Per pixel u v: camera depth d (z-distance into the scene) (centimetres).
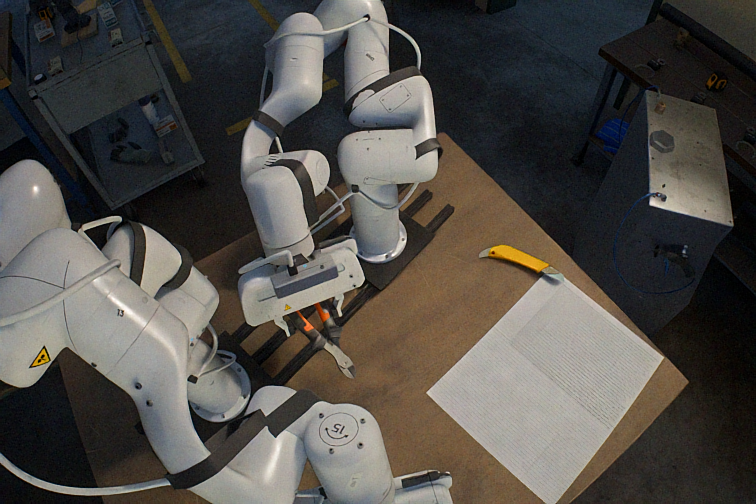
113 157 194.7
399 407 86.9
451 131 238.3
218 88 253.7
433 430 84.4
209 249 193.2
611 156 206.1
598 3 322.3
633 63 173.0
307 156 72.2
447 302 100.4
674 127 127.8
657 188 114.2
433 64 269.7
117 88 153.2
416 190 117.7
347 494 41.8
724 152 152.2
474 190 118.3
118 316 35.3
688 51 181.3
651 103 133.5
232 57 270.6
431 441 83.2
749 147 149.4
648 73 169.9
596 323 98.1
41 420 143.2
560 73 270.1
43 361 32.4
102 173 191.4
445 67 268.4
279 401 44.6
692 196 113.1
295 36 77.5
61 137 146.8
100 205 203.8
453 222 112.5
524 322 98.1
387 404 87.1
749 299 186.3
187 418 35.4
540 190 218.2
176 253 60.5
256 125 75.8
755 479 141.1
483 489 78.1
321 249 74.2
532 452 82.2
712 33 167.4
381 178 81.9
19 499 124.3
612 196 152.5
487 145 233.5
